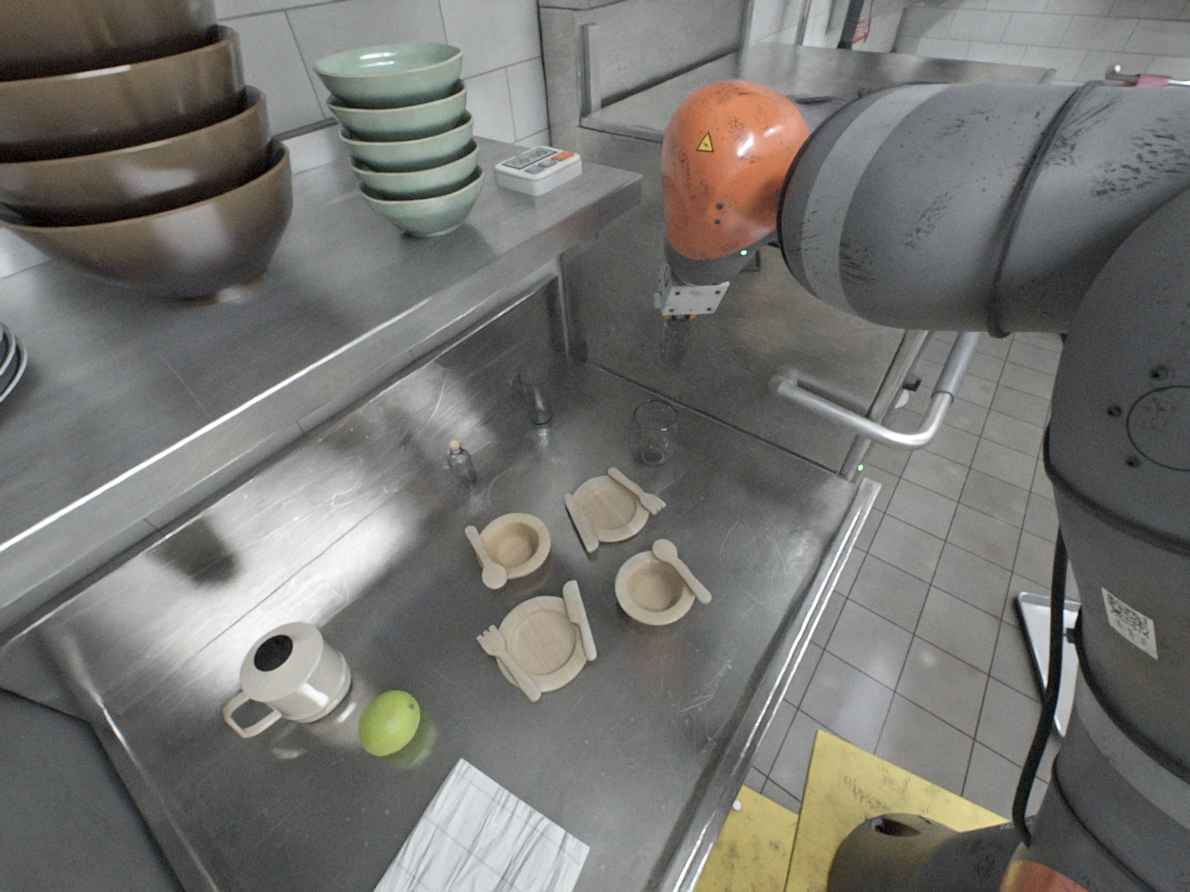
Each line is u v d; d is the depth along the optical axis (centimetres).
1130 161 22.4
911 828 60.5
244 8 49.9
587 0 70.5
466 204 44.6
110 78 27.0
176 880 54.4
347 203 52.9
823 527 83.6
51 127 27.3
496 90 76.2
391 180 40.8
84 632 59.7
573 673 68.0
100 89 27.1
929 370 238.6
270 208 36.6
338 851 57.0
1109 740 25.7
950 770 131.4
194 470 31.0
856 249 29.1
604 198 52.2
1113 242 23.7
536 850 55.9
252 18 50.7
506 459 96.0
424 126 39.0
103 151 29.1
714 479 91.1
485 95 75.0
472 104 74.0
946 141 25.6
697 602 75.5
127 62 27.9
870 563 172.1
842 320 73.5
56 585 57.3
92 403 32.4
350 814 59.3
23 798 46.2
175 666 70.8
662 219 81.4
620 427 100.8
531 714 65.9
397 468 89.1
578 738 63.8
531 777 61.2
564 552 82.0
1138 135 22.2
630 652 70.9
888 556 173.6
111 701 65.6
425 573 80.2
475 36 70.0
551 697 67.2
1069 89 24.6
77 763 56.9
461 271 42.4
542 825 57.4
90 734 63.8
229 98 32.9
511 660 68.9
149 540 62.2
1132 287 16.0
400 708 61.3
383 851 56.8
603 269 95.4
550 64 79.5
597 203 51.6
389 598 77.5
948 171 25.3
